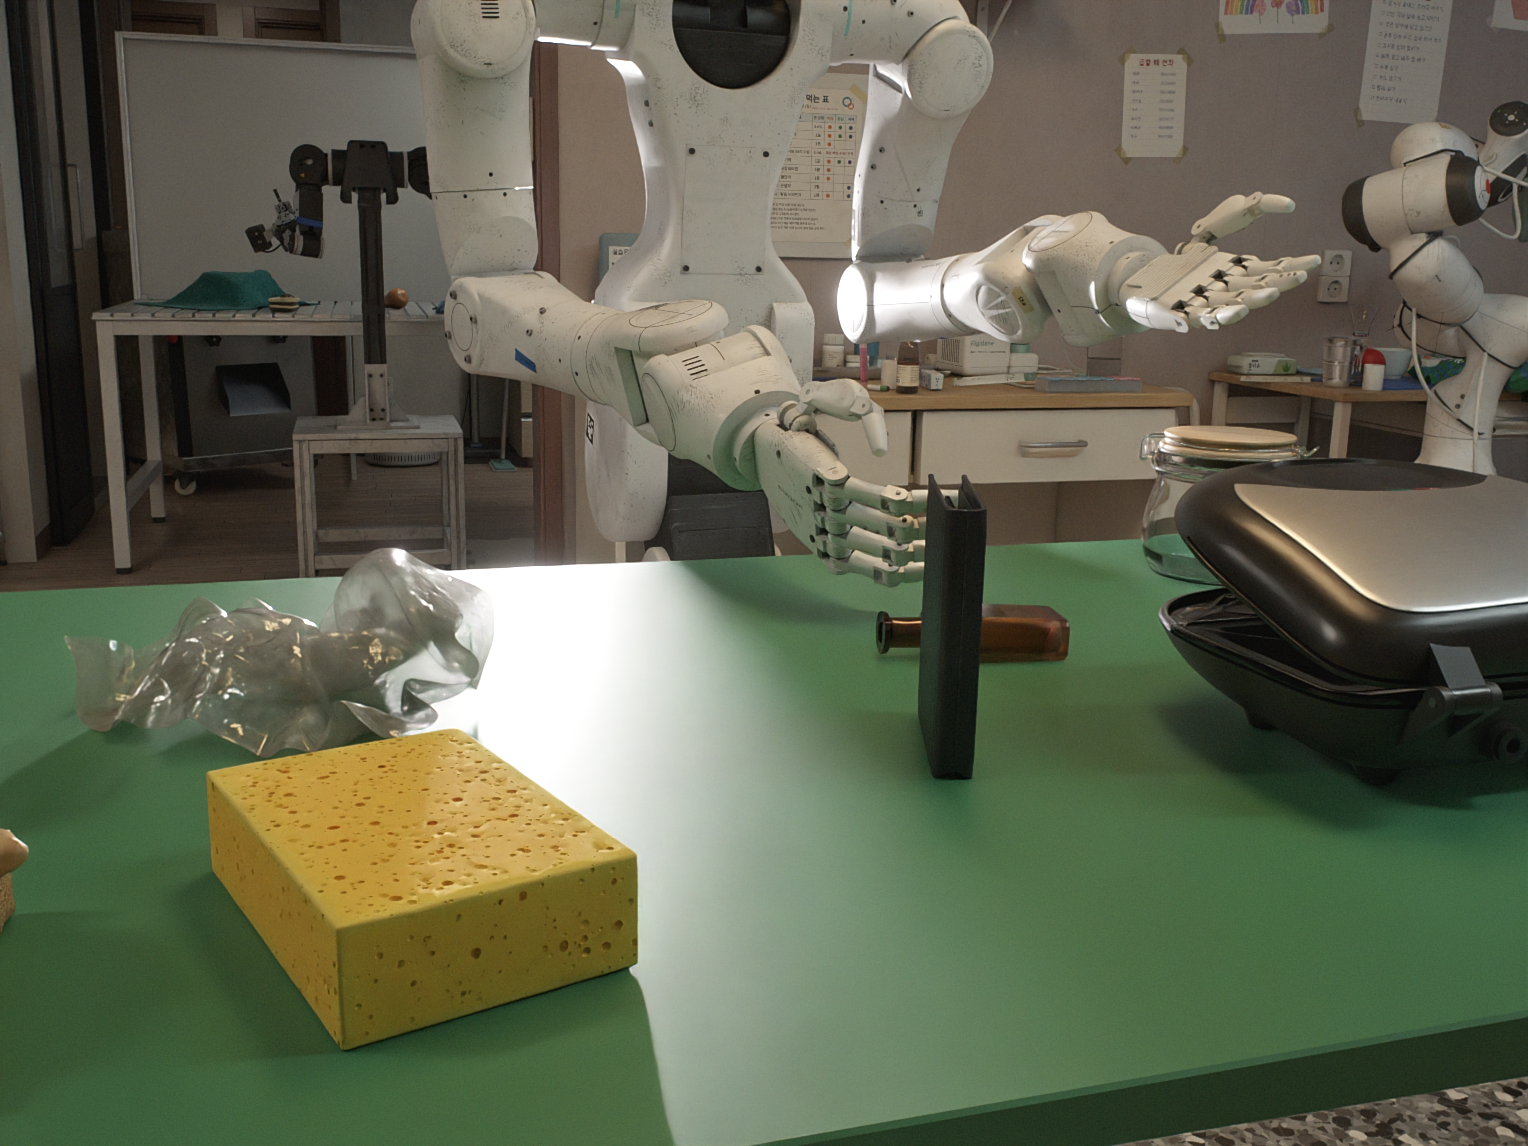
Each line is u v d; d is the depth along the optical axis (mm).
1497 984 485
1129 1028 452
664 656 844
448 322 1358
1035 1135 417
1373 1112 263
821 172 2937
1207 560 698
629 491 1419
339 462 6492
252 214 4989
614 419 1429
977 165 3041
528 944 457
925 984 477
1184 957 498
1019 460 2674
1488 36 3310
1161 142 3142
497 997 455
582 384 1199
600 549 2669
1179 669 841
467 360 1332
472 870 460
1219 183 3203
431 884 449
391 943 431
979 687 798
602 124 2814
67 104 5669
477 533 5013
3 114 4255
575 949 468
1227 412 3296
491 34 1251
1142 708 768
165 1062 423
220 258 4993
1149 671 835
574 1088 414
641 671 814
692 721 732
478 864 464
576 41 1321
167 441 5561
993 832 601
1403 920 530
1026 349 2962
